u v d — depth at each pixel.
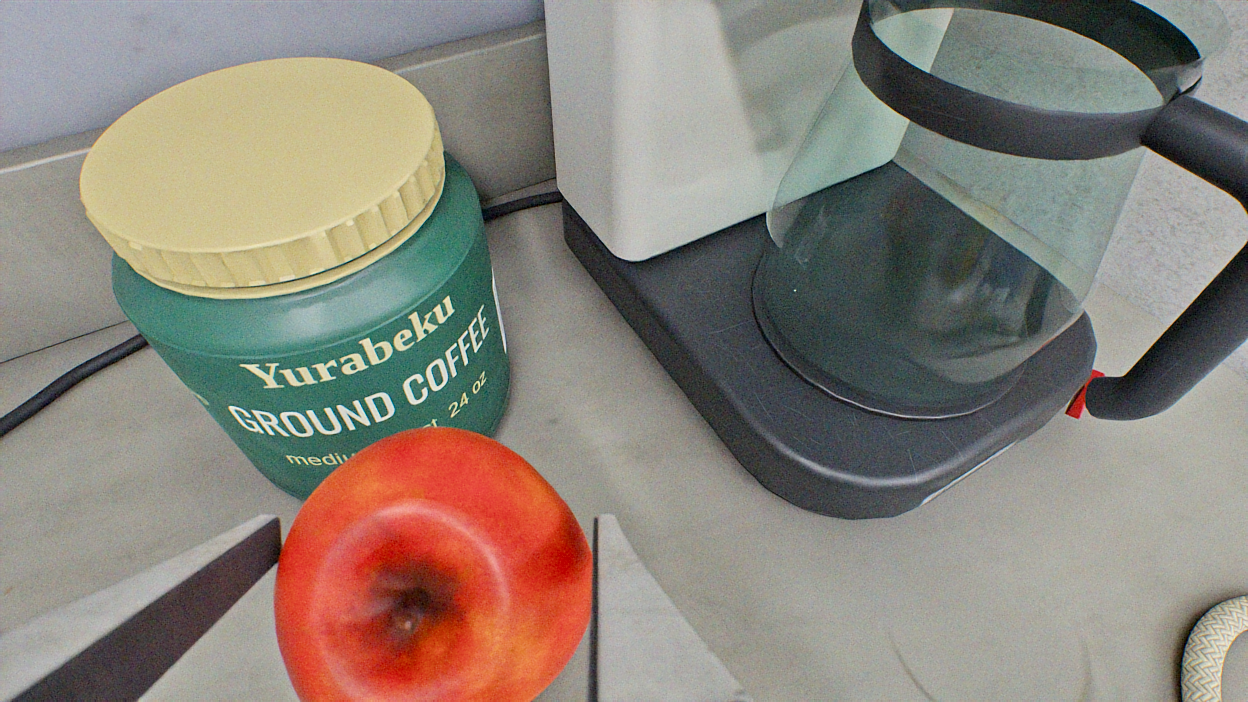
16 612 0.265
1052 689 0.253
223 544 0.128
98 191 0.197
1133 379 0.221
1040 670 0.257
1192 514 0.300
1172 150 0.186
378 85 0.238
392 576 0.136
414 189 0.208
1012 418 0.282
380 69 0.245
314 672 0.127
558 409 0.331
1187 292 0.394
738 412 0.285
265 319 0.202
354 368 0.219
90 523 0.290
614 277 0.346
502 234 0.415
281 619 0.132
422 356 0.235
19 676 0.084
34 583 0.273
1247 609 0.262
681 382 0.323
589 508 0.298
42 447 0.313
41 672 0.086
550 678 0.143
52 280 0.328
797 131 0.326
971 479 0.310
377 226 0.200
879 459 0.268
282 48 0.328
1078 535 0.293
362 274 0.210
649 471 0.310
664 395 0.338
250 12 0.311
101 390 0.334
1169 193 0.382
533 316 0.371
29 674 0.085
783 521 0.295
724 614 0.269
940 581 0.279
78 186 0.306
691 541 0.289
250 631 0.262
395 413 0.246
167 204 0.194
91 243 0.326
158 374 0.341
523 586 0.132
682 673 0.086
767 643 0.262
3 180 0.289
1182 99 0.184
